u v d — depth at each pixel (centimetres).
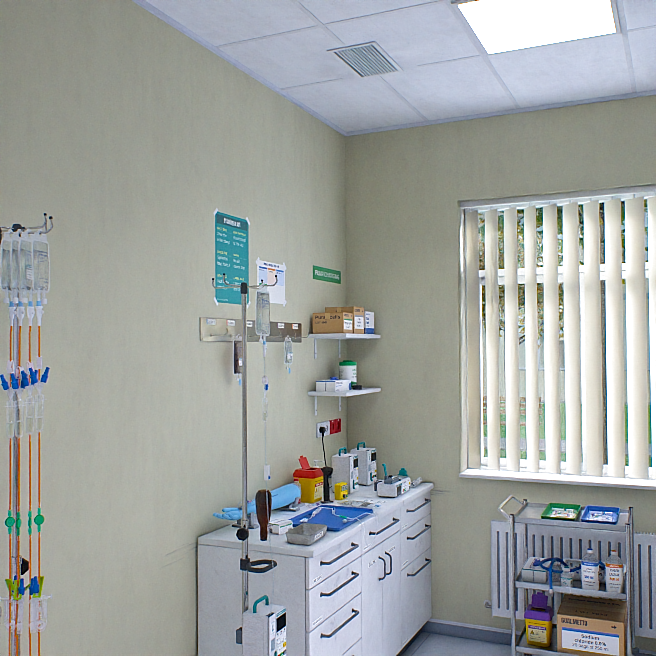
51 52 256.5
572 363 429.9
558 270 444.8
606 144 418.9
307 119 435.5
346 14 313.5
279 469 398.3
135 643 291.1
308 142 436.2
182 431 320.9
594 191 425.2
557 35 333.6
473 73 381.8
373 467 453.7
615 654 359.7
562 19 317.4
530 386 440.5
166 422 310.9
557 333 430.9
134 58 296.1
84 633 266.3
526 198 440.9
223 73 354.7
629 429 420.0
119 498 284.1
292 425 412.5
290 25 323.8
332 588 325.1
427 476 458.0
